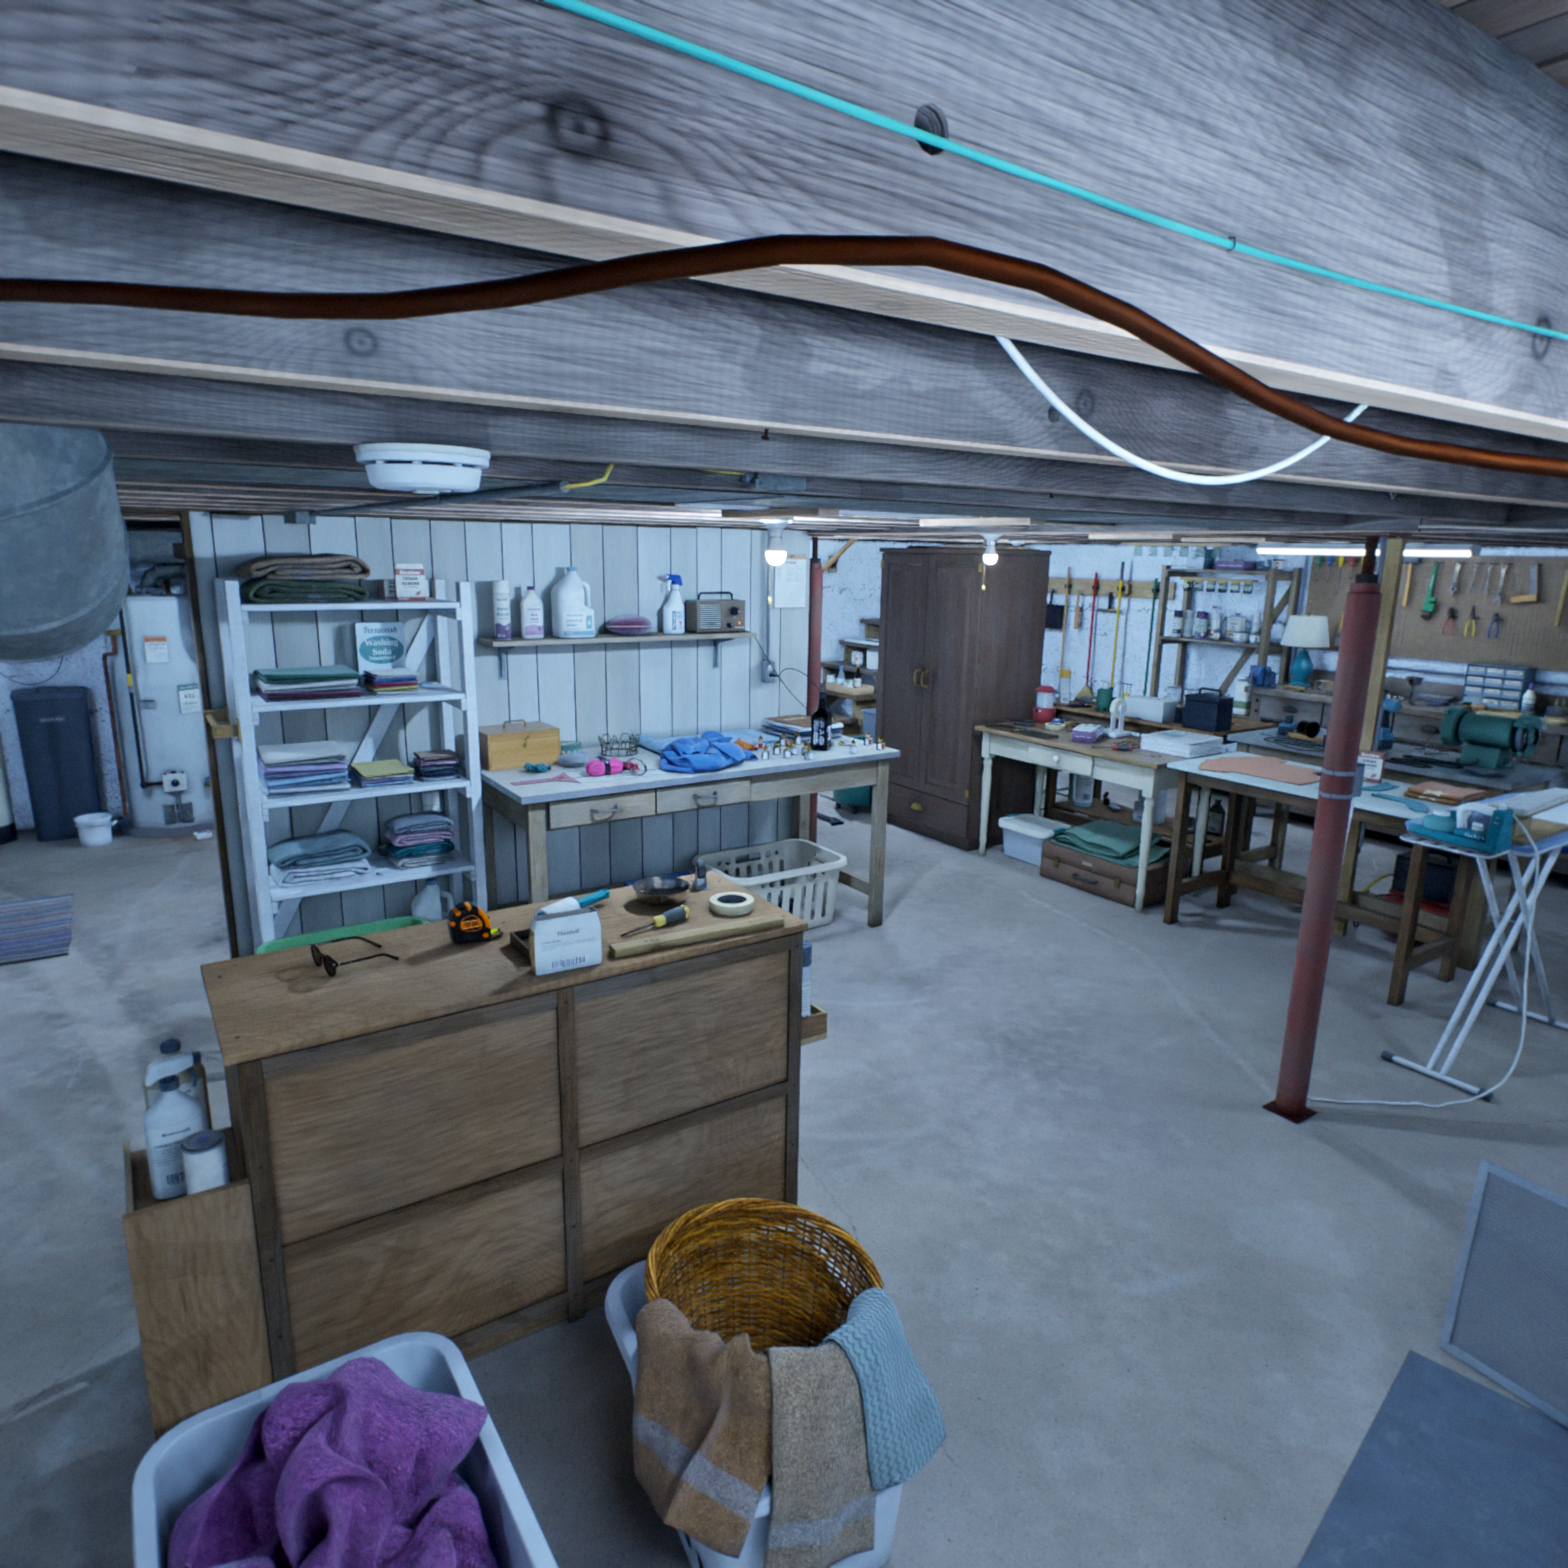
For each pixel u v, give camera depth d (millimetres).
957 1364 2225
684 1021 2342
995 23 389
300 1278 1951
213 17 256
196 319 601
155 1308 1813
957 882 5484
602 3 307
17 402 882
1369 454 1351
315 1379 1676
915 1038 3714
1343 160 528
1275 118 491
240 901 3888
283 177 283
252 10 260
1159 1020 3896
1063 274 248
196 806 6137
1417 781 4516
